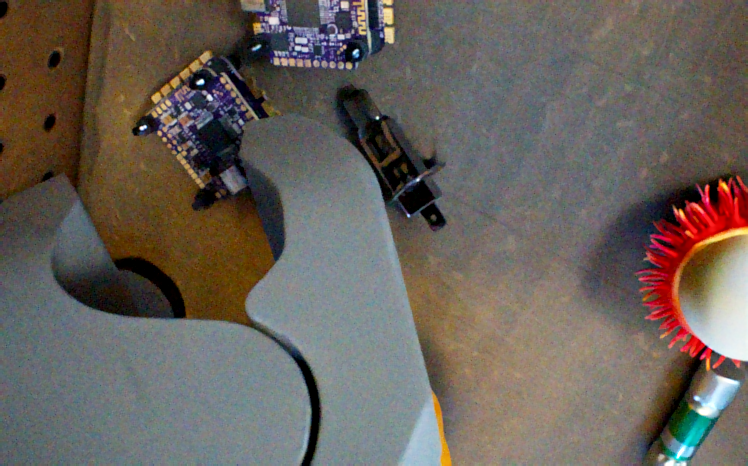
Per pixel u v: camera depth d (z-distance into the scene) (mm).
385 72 224
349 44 201
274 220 152
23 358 108
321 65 211
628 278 228
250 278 286
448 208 239
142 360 103
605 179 216
